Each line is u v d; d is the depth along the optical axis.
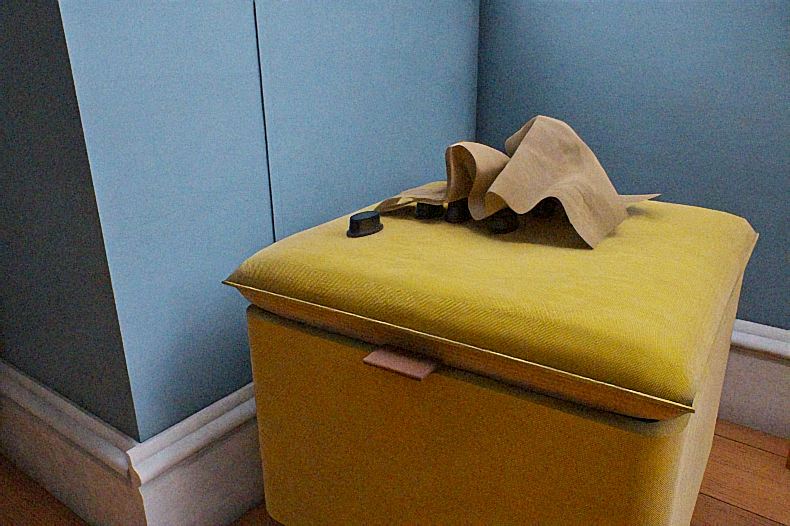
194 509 0.759
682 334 0.465
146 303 0.671
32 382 0.831
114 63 0.593
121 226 0.631
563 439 0.493
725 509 0.826
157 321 0.686
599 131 1.017
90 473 0.767
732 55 0.878
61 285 0.707
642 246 0.615
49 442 0.822
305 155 0.816
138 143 0.628
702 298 0.522
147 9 0.609
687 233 0.670
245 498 0.827
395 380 0.572
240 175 0.738
